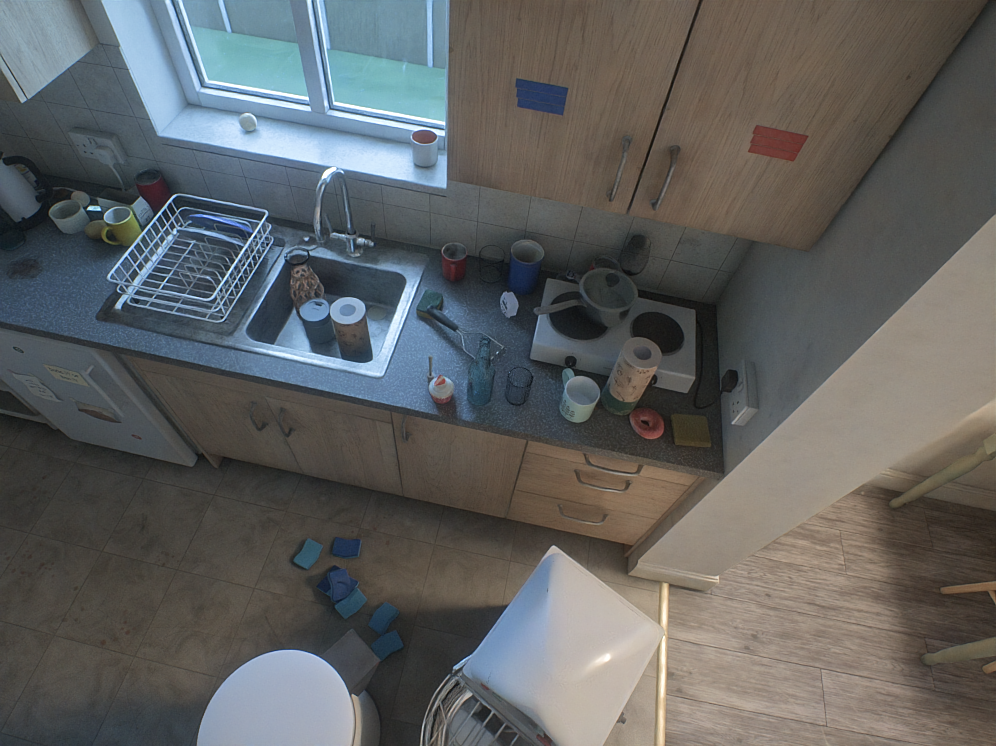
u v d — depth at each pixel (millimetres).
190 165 1721
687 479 1587
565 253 1734
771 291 1385
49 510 2117
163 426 1977
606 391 1490
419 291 1704
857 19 835
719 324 1718
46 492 2154
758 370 1368
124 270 1650
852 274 1035
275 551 2113
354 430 1734
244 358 1514
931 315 878
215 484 2238
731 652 2051
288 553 2113
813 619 2143
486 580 2124
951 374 976
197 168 1726
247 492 2232
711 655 2040
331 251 1763
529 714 1166
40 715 1748
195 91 1704
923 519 2426
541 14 919
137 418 1915
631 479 1652
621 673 1259
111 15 1383
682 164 1092
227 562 2074
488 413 1485
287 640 1946
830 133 986
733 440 1432
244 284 1630
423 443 1716
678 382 1540
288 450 1969
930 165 868
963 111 813
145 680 1835
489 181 1211
